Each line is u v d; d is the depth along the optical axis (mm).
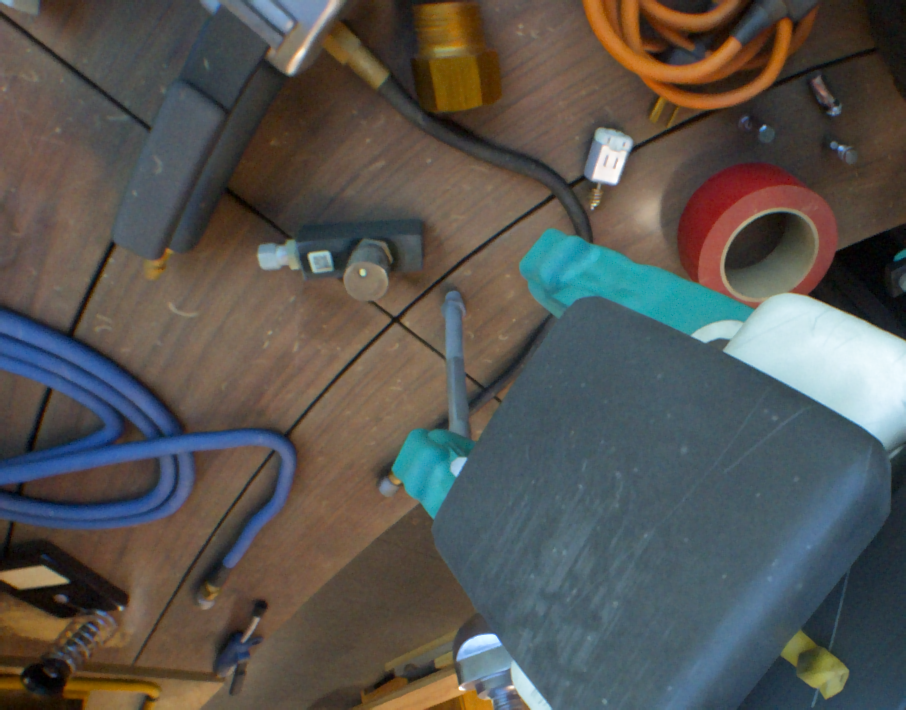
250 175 136
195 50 71
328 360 255
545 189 227
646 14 137
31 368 124
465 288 265
